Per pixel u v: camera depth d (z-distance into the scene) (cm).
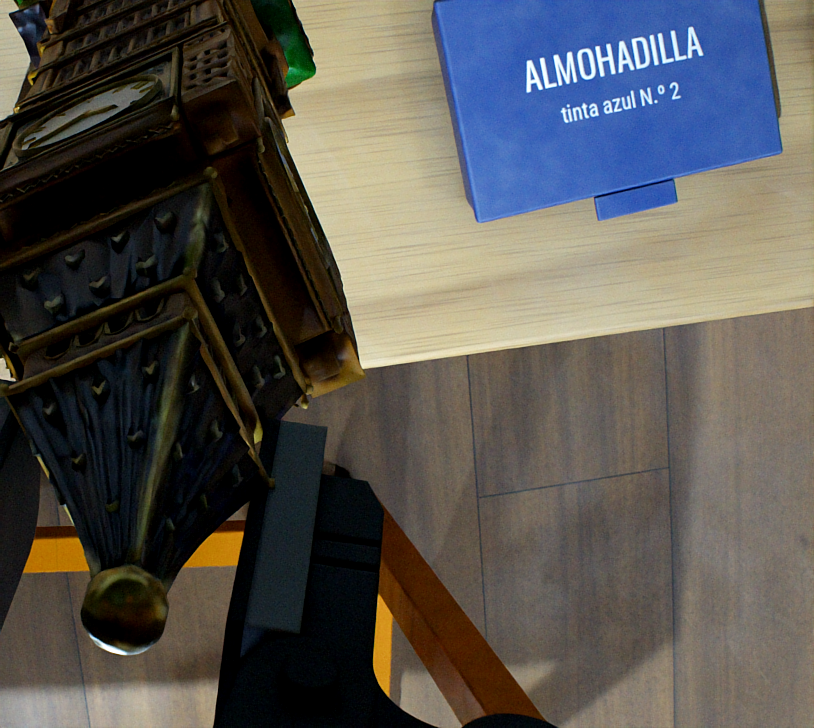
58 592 142.1
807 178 50.7
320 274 19.1
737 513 147.2
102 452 14.3
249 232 18.6
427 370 140.7
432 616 108.5
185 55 20.4
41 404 15.1
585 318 51.1
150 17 25.7
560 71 47.6
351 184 49.3
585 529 145.9
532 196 48.4
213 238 17.0
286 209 18.6
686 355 142.9
